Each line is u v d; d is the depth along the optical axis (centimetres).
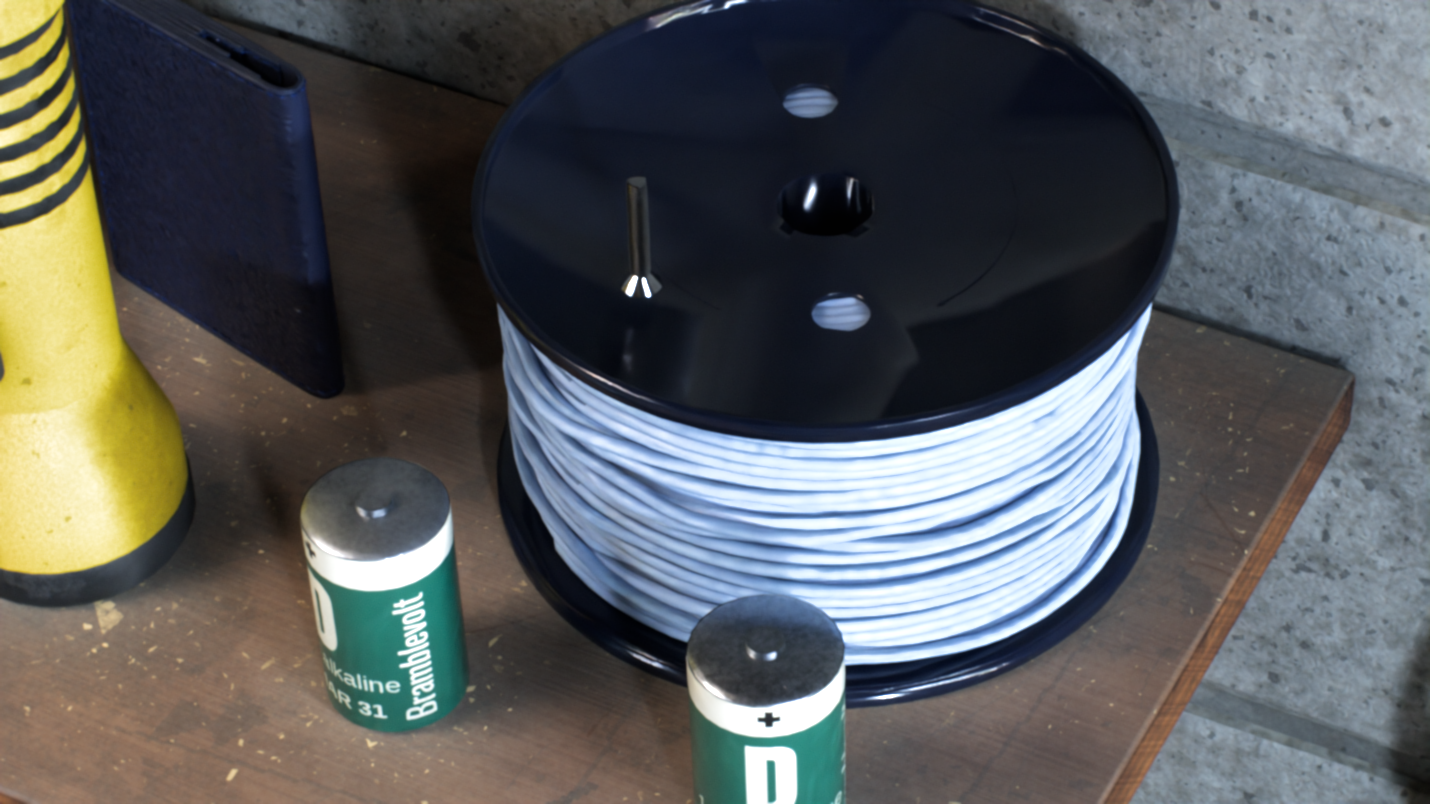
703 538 81.1
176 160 89.1
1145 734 82.4
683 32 87.7
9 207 78.5
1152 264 81.1
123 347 84.5
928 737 82.4
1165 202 82.7
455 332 92.8
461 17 98.9
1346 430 91.9
